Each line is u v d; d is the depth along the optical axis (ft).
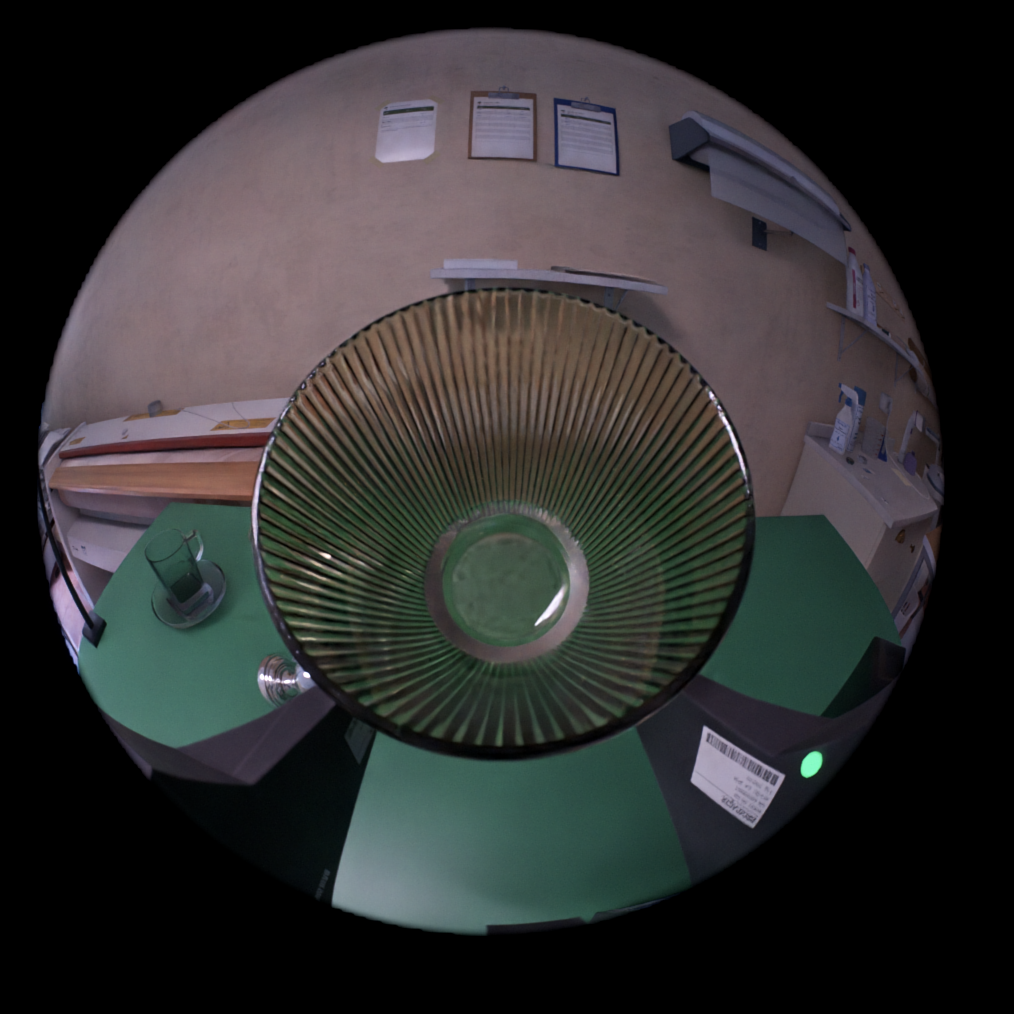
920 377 2.786
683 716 0.204
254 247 2.769
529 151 2.466
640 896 0.478
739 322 3.202
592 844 0.729
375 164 2.499
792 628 1.346
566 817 0.824
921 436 3.710
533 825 0.806
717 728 0.169
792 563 1.715
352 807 0.201
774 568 1.696
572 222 2.829
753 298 3.065
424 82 2.038
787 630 1.342
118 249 2.257
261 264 2.865
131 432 2.707
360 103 2.111
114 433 2.726
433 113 2.259
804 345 3.254
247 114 1.810
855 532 2.841
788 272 2.868
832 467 3.282
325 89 1.906
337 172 2.504
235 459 2.510
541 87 2.100
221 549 1.742
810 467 3.692
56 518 2.365
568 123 2.306
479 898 0.565
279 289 3.008
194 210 2.404
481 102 2.198
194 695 1.019
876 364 3.230
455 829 0.792
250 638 1.314
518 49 1.759
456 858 0.702
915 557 2.780
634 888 0.529
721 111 1.901
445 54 1.797
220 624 1.342
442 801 0.874
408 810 0.836
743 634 1.368
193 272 2.778
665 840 0.688
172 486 2.246
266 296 3.026
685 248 2.886
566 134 2.368
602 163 2.497
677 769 0.197
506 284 3.107
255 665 1.210
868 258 2.417
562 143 2.417
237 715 1.008
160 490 2.218
